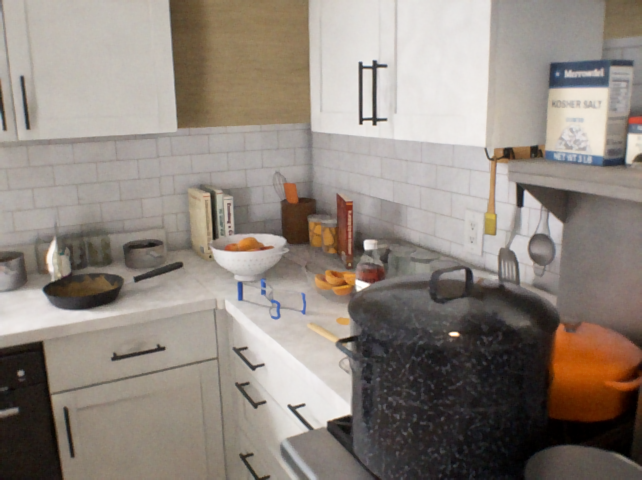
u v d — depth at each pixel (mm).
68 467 1704
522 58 1154
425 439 853
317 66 1723
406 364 841
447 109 1255
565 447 830
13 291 1887
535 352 837
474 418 830
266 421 1675
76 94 1787
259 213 2506
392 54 1390
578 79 1081
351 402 985
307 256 2238
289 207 2389
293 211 2386
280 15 2374
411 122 1359
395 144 1988
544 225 1465
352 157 2248
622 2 1201
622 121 1058
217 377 1874
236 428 1924
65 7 1724
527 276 1537
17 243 2084
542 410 884
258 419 1736
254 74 2373
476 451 843
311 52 1745
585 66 1063
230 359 1882
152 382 1775
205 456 1920
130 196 2238
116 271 2091
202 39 2248
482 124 1157
